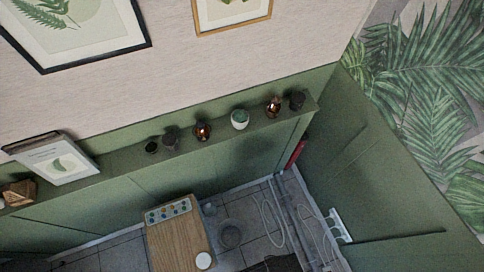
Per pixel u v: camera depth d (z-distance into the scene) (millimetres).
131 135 1021
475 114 671
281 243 1806
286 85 1123
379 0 833
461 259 855
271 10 724
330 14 851
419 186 912
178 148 1075
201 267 1237
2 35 526
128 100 854
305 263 1746
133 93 835
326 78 1221
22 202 963
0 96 666
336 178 1479
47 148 837
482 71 625
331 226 1759
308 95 1217
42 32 556
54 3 516
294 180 2022
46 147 832
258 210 1914
